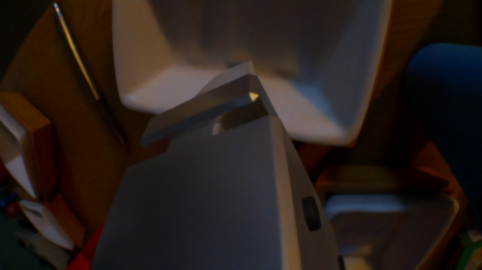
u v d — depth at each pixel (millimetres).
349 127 84
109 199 226
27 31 978
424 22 96
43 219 274
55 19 127
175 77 110
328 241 53
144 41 96
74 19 134
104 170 203
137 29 90
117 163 193
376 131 132
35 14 912
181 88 104
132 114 163
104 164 198
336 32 86
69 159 212
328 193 119
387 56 111
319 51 97
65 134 194
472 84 51
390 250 145
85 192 235
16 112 155
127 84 97
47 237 267
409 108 109
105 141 183
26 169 166
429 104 80
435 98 75
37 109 190
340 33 84
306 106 96
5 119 145
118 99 159
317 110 95
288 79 106
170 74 111
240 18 95
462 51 63
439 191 103
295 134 89
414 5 94
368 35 69
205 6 96
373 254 151
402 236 133
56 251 368
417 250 117
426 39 100
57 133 198
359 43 73
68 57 151
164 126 55
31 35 148
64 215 249
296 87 105
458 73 59
